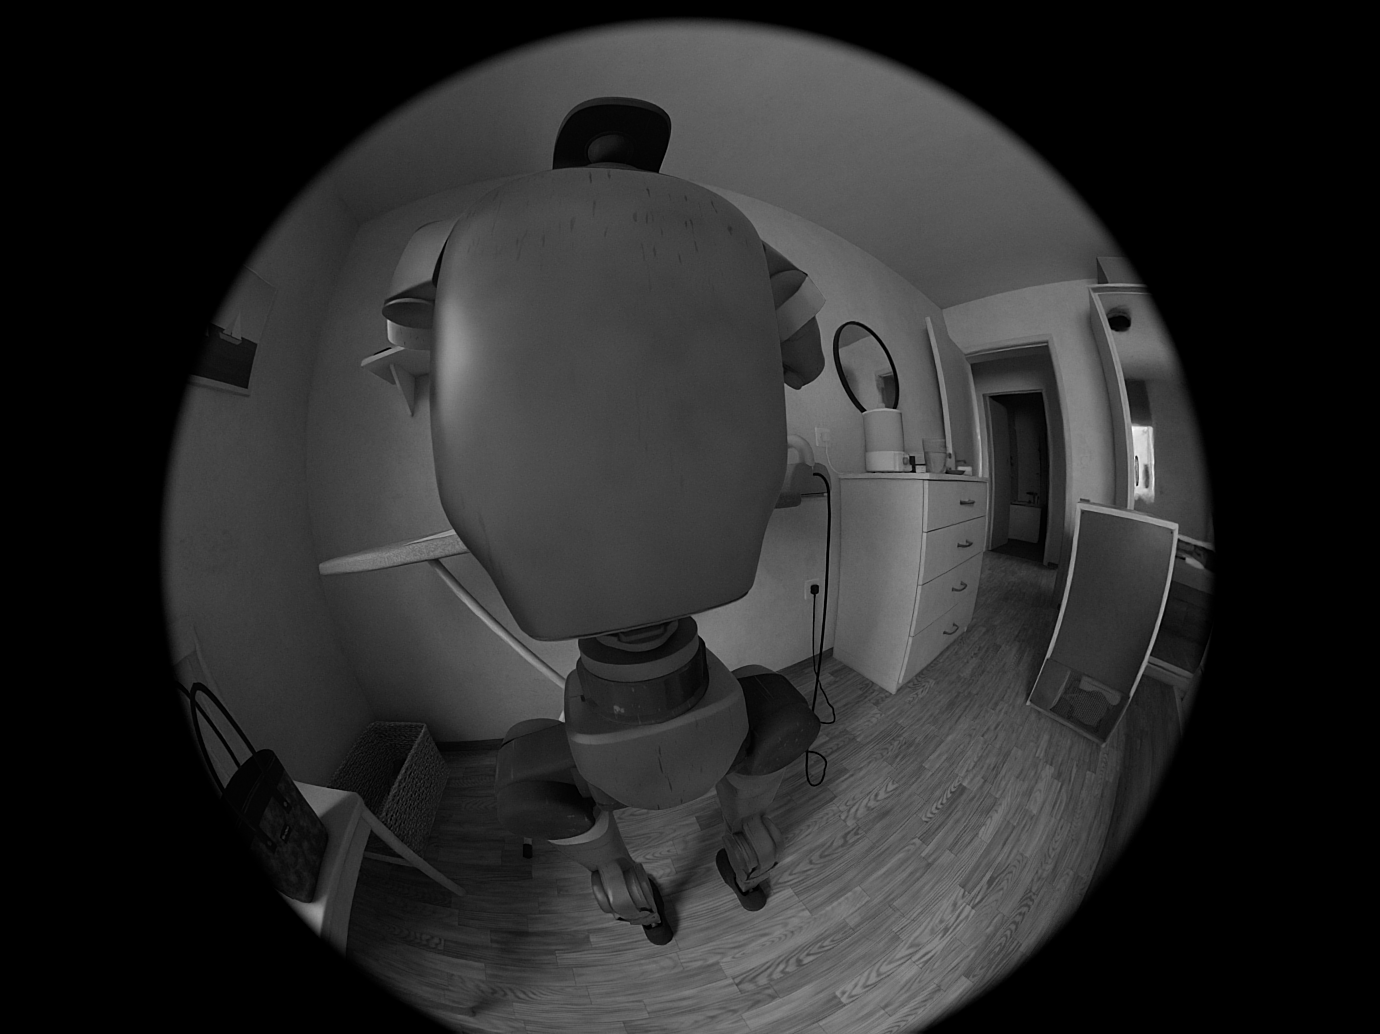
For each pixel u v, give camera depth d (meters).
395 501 0.663
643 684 0.164
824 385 1.121
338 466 0.539
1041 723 0.492
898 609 0.996
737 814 0.313
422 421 0.653
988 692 0.798
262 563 0.261
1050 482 1.610
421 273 0.080
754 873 0.322
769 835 0.320
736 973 0.192
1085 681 0.350
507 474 0.104
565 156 0.098
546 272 0.085
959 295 1.160
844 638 1.309
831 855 0.463
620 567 0.131
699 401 0.126
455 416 0.092
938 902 0.196
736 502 0.144
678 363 0.118
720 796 0.348
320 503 0.522
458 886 0.293
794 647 1.306
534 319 0.091
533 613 0.122
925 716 0.838
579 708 0.182
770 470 0.149
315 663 0.442
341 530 0.581
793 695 0.257
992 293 0.924
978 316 1.168
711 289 0.113
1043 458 2.829
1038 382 1.407
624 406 0.115
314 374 0.386
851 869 0.402
